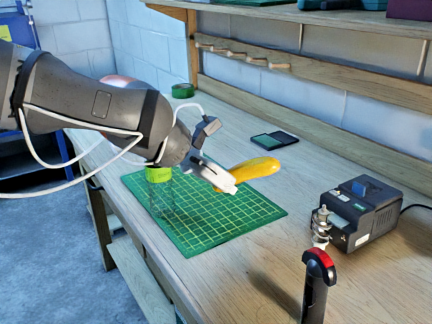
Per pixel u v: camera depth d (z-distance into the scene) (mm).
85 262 2153
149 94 627
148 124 619
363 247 841
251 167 775
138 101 616
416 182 1025
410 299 708
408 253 818
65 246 2285
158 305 1632
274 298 722
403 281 748
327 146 1276
